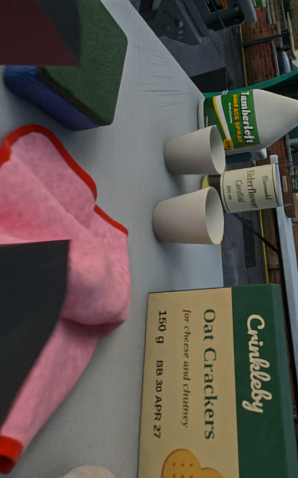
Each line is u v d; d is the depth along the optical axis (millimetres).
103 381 212
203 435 228
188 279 376
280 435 218
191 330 262
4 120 172
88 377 200
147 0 1015
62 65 66
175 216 305
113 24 242
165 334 266
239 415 229
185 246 383
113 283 195
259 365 240
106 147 260
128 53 321
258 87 747
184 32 987
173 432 233
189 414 236
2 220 155
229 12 1017
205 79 2424
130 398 236
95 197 224
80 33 68
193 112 494
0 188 150
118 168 272
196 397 240
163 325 269
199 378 245
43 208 167
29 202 161
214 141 402
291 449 234
